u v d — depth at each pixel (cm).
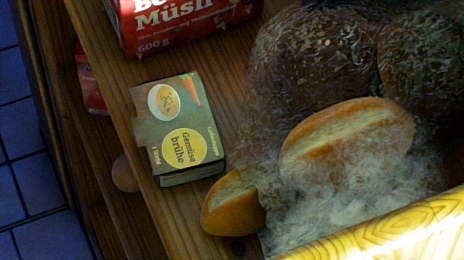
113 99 93.7
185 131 89.6
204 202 85.9
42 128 177.2
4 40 193.8
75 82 136.5
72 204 175.3
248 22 97.9
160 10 91.4
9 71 190.5
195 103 91.0
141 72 95.1
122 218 126.9
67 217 176.0
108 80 94.7
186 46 96.5
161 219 87.9
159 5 90.8
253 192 84.6
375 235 64.0
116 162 125.5
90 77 127.1
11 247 173.3
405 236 64.1
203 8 93.6
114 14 92.7
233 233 85.6
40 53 140.8
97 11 98.5
